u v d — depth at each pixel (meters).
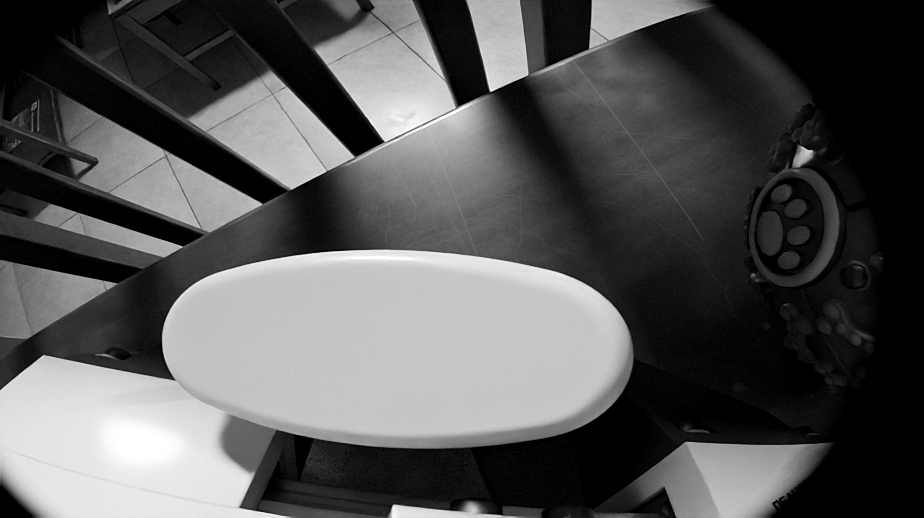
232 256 0.170
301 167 1.050
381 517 0.052
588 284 0.133
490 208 0.145
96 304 0.186
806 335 0.072
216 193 1.107
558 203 0.139
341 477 0.139
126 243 1.167
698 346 0.121
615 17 0.901
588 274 0.133
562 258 0.136
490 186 0.147
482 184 0.147
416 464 0.134
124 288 0.183
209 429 0.053
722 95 0.130
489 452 0.132
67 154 1.160
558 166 0.141
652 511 0.061
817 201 0.061
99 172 1.255
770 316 0.117
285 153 1.070
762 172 0.123
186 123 0.212
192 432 0.052
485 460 0.132
